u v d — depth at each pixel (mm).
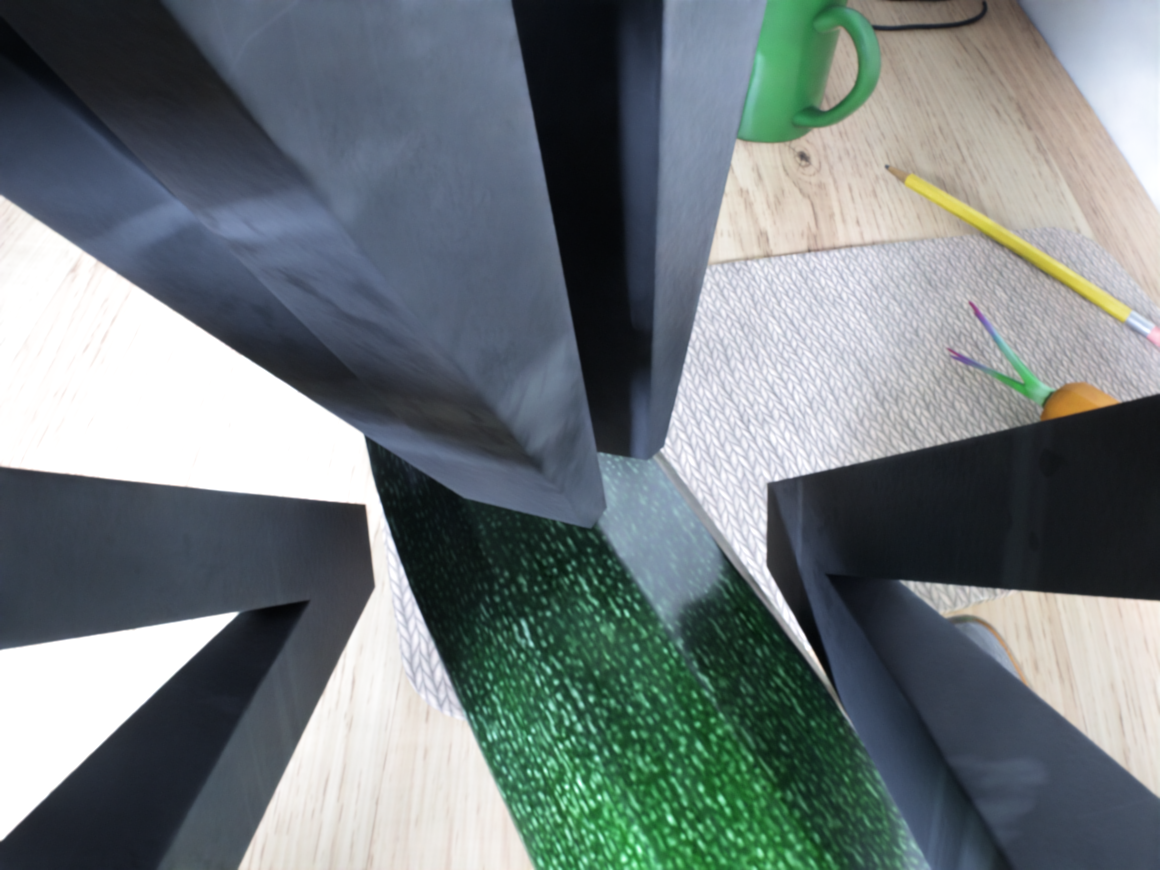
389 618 294
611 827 71
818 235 435
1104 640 293
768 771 70
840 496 77
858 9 619
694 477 332
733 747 71
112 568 51
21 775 251
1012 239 425
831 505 79
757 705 75
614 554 79
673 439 343
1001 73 567
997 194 468
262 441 341
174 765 62
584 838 73
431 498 85
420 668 279
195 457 335
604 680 75
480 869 243
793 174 469
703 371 367
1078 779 56
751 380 364
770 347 377
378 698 276
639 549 80
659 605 77
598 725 73
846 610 77
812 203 452
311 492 326
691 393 359
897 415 355
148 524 56
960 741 61
